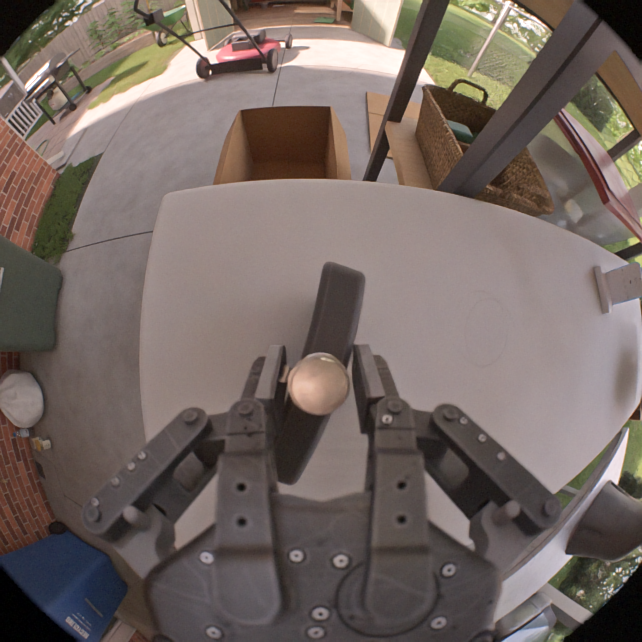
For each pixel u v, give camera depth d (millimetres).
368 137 1128
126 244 956
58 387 801
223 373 194
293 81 1207
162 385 188
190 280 205
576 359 218
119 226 969
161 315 198
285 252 214
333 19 1564
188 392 189
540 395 206
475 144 194
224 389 192
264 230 216
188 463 70
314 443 101
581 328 226
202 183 1026
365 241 220
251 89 1176
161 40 1250
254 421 69
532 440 197
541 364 213
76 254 929
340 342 109
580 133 191
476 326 214
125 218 978
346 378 94
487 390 204
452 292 218
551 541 159
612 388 217
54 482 650
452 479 63
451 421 65
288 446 100
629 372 228
